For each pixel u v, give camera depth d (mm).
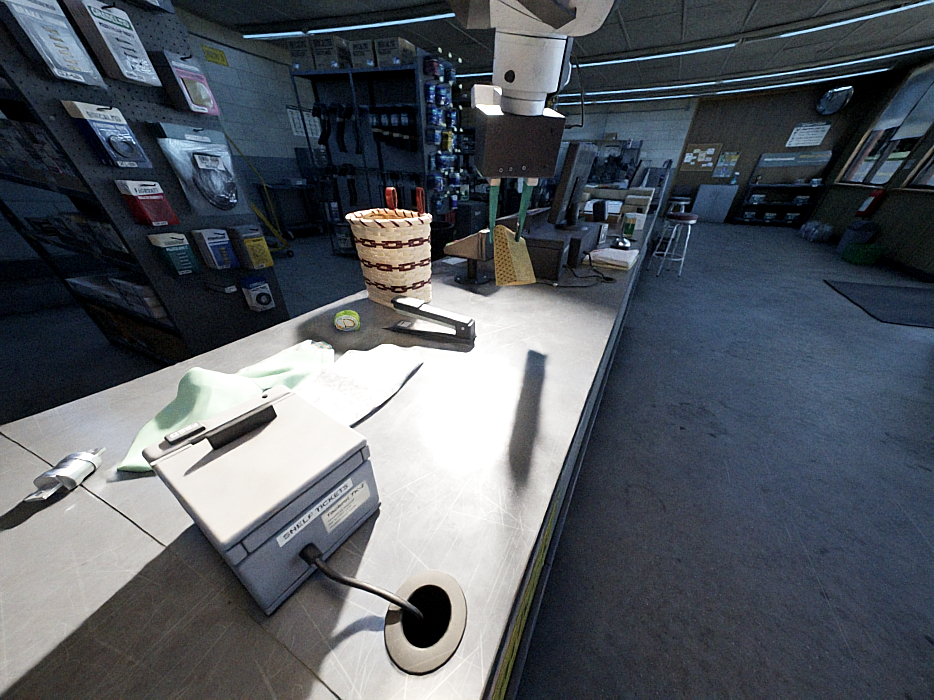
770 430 1945
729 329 3108
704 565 1287
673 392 2229
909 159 5514
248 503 260
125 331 2354
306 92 5702
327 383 561
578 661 1035
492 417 517
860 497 1594
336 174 4404
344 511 328
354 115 3868
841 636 1147
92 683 269
